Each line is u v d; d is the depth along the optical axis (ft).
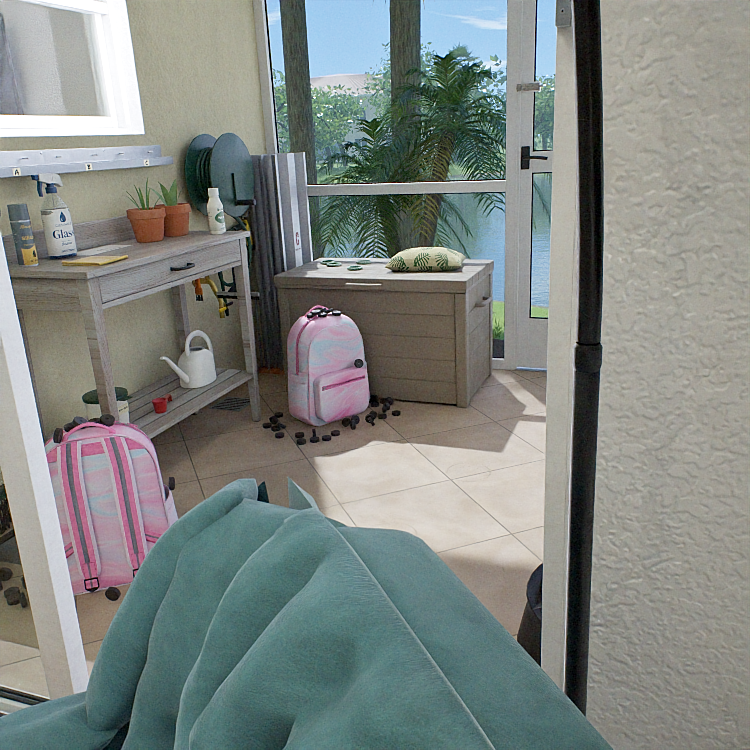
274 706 1.373
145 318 9.814
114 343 9.295
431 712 1.171
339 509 7.801
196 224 10.729
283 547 1.714
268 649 1.417
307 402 9.907
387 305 10.437
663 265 2.260
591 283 1.690
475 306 10.529
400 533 1.853
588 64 1.481
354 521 7.543
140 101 9.461
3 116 7.951
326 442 9.535
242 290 9.767
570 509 1.893
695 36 2.056
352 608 1.411
